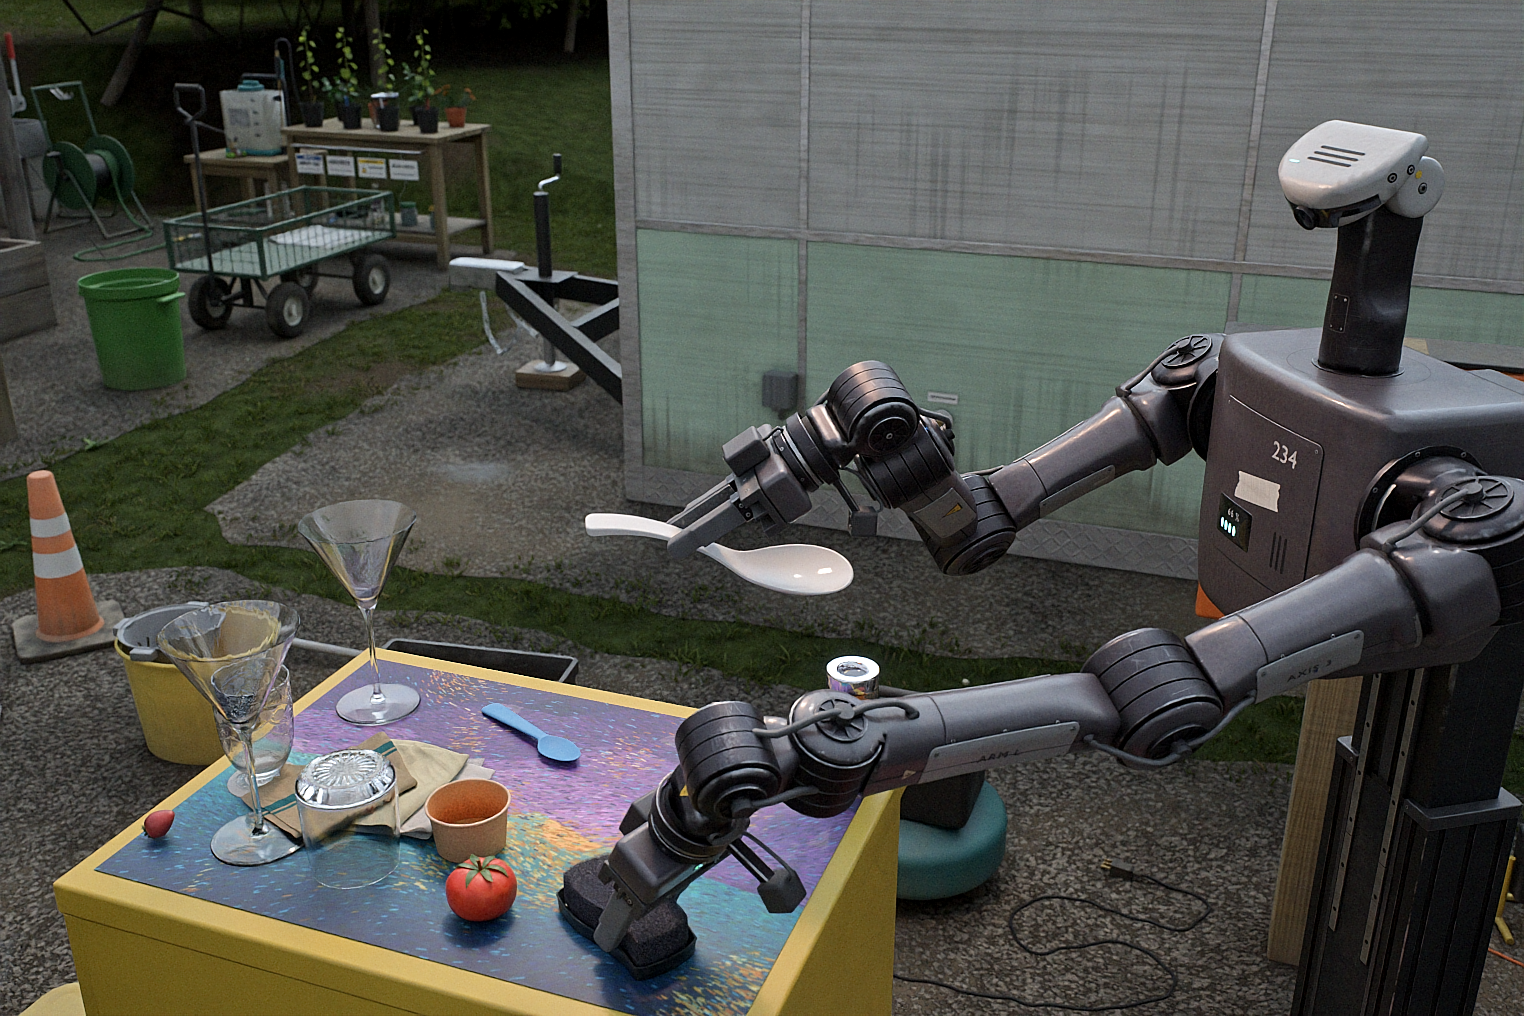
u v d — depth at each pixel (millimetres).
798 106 4087
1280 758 3273
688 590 4107
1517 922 2742
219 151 8426
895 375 1264
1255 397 1358
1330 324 1318
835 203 4150
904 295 4175
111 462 5087
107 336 5774
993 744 1077
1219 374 1448
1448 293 3669
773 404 4375
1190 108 3728
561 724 1479
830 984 1251
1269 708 3494
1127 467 1567
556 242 8538
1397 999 1554
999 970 2615
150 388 5880
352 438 5320
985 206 4002
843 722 1023
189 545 4380
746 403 4477
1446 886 1508
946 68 3907
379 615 3957
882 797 1358
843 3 3942
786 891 1034
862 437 1239
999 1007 2526
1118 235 3904
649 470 4681
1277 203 3736
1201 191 3790
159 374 5881
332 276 7228
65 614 3762
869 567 4254
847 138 4070
